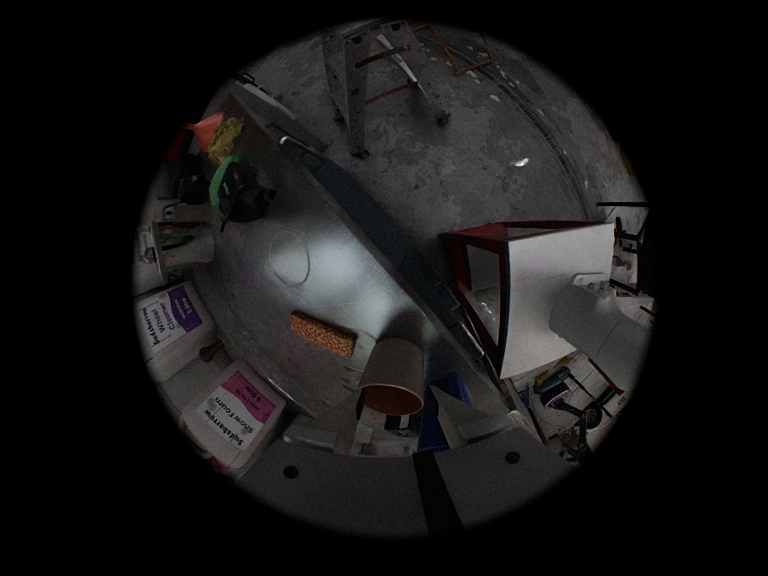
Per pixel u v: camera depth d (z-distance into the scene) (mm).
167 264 100
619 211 501
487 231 732
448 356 205
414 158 837
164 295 124
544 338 265
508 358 297
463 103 619
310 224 170
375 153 855
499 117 607
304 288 203
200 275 221
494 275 707
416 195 921
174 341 115
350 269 182
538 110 474
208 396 128
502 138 671
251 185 110
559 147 557
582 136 410
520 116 554
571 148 514
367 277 182
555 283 222
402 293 182
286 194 160
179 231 120
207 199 181
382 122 763
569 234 186
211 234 201
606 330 106
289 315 229
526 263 224
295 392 287
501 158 730
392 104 698
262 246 192
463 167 808
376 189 943
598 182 520
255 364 252
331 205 165
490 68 401
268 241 188
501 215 867
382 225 512
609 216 462
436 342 199
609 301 125
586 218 684
